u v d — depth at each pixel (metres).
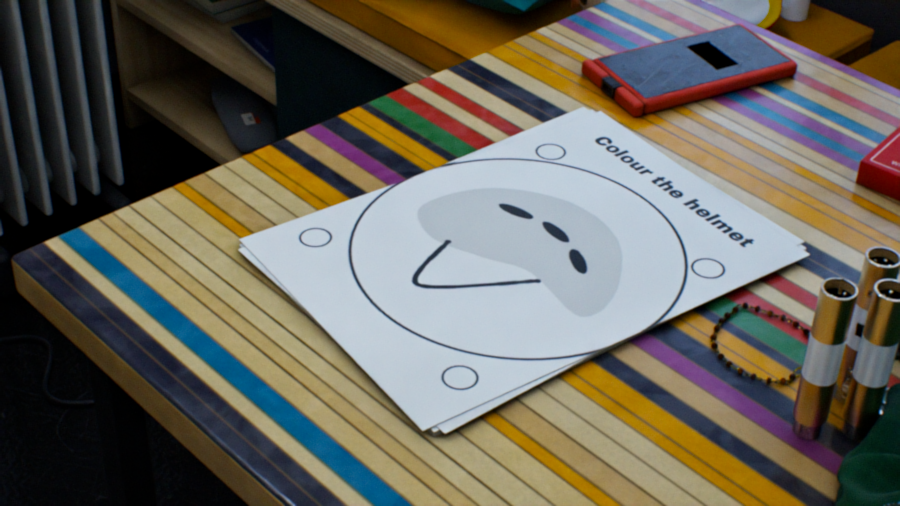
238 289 0.892
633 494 0.760
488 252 0.920
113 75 2.402
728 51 1.128
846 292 0.752
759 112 1.079
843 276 0.918
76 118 2.078
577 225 0.946
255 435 0.789
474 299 0.881
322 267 0.903
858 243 0.947
